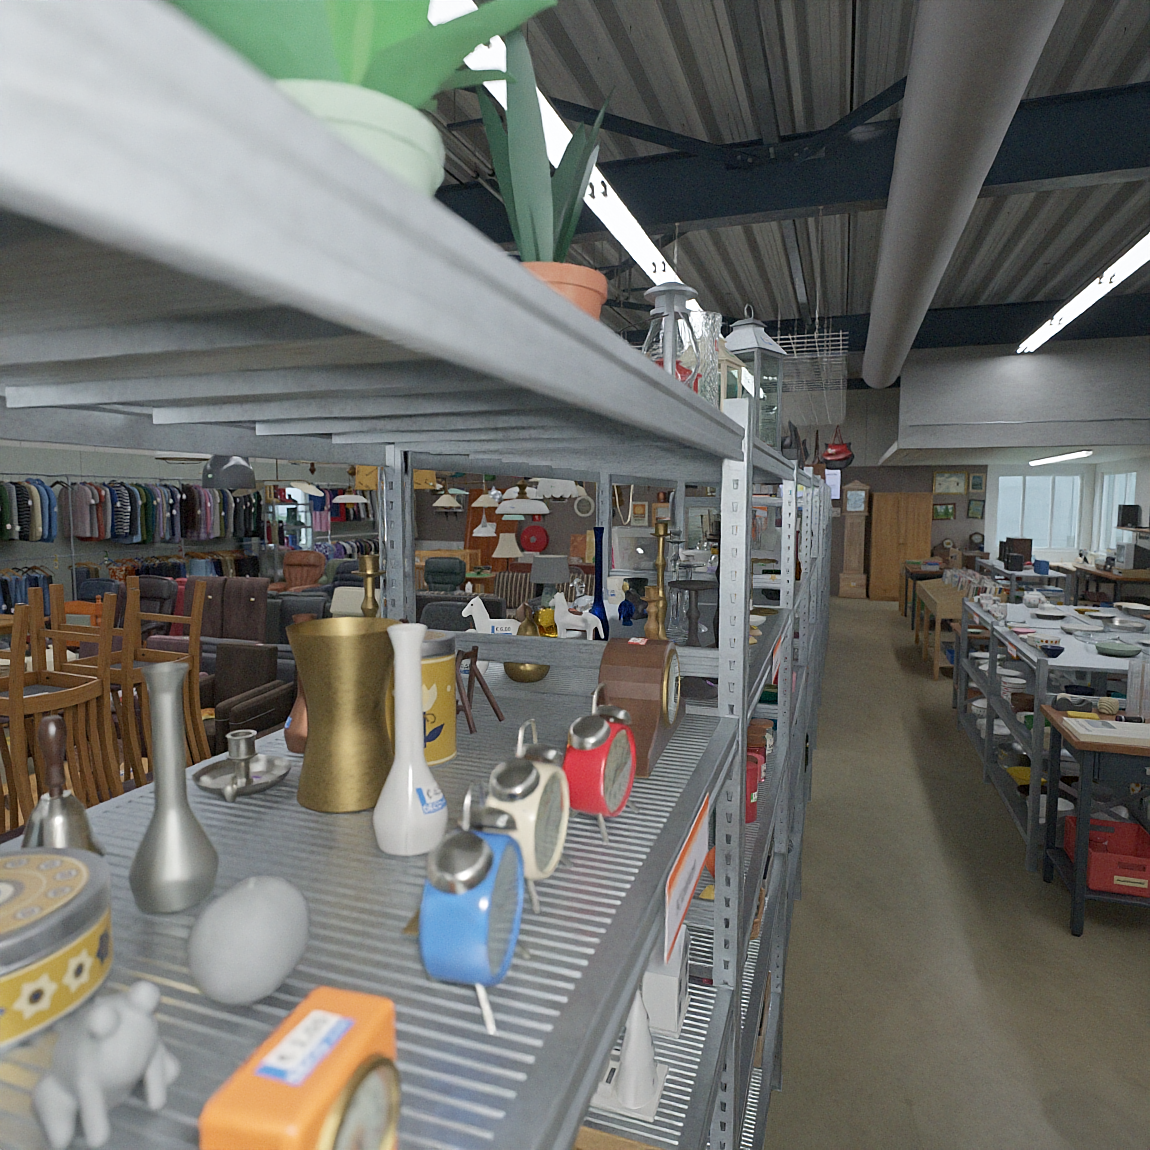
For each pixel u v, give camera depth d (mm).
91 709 3165
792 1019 2699
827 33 3920
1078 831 3178
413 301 247
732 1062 1157
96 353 438
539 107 642
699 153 4589
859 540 14187
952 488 13809
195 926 478
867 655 9018
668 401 626
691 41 3988
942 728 6140
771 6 3717
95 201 143
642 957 590
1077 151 4318
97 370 591
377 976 516
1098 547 12946
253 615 7323
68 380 652
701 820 804
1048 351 8705
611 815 722
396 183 236
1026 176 4408
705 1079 978
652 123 4612
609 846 705
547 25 3721
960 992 2849
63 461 9803
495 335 306
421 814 683
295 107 192
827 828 4269
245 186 183
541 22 3667
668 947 658
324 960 533
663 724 939
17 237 244
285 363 563
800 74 4088
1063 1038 2606
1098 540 12937
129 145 153
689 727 1079
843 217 6258
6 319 423
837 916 3367
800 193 4809
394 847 682
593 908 601
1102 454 10564
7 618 6845
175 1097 411
